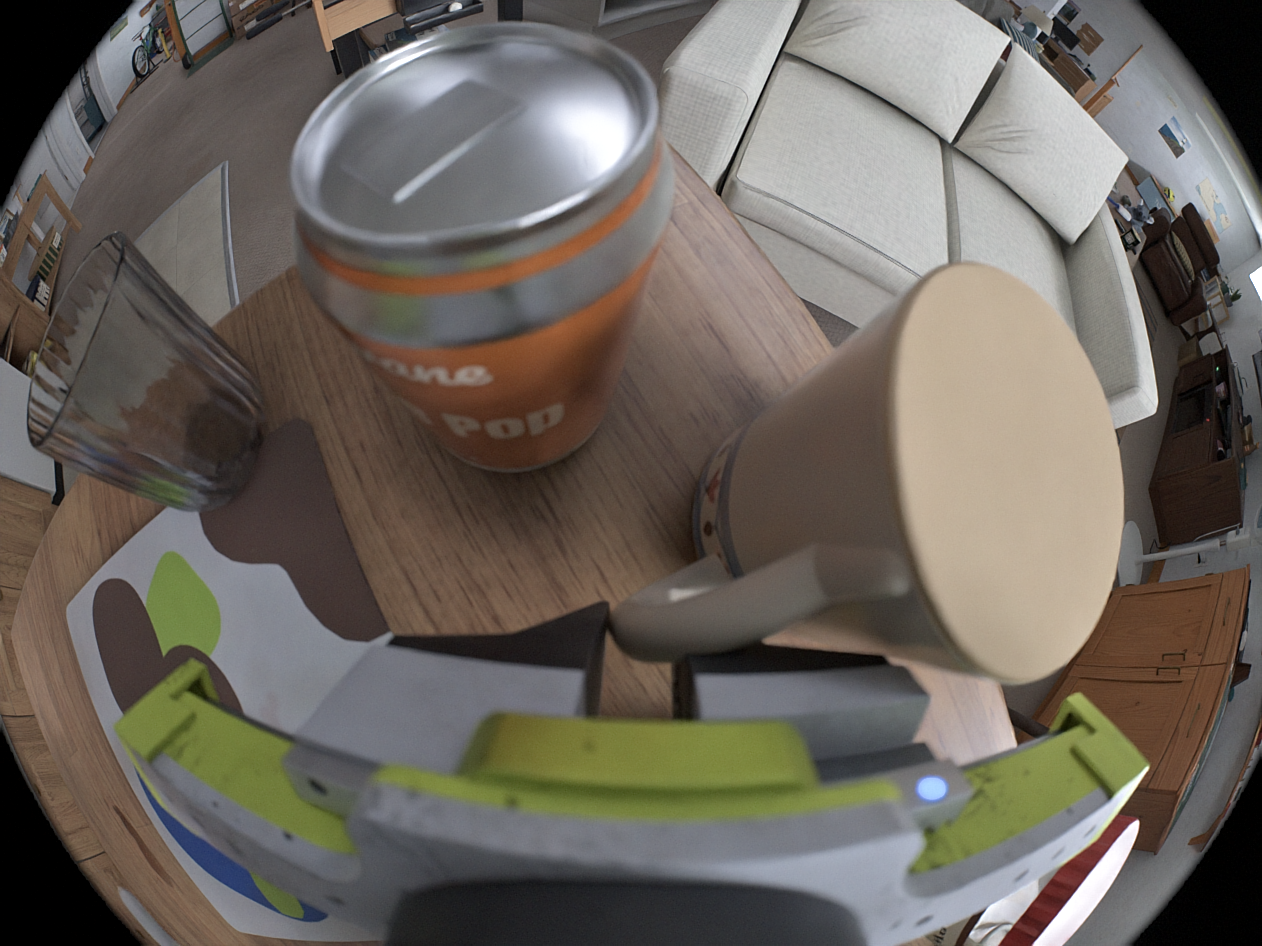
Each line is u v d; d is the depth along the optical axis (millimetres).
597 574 164
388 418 163
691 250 192
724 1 698
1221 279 1860
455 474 163
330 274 55
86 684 103
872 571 66
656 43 1478
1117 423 849
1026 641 61
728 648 86
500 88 58
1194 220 1323
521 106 56
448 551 158
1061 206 834
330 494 153
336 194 51
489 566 159
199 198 1093
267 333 161
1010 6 1267
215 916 86
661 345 182
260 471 149
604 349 90
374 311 58
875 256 857
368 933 114
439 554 157
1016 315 73
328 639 143
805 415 93
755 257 196
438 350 64
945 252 885
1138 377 708
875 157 883
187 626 131
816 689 70
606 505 169
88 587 117
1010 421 68
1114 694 858
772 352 188
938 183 937
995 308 72
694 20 1565
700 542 161
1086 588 65
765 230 952
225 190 1112
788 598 81
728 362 185
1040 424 69
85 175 950
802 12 881
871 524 68
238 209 1111
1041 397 70
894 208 863
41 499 600
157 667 123
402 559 155
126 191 1031
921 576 60
